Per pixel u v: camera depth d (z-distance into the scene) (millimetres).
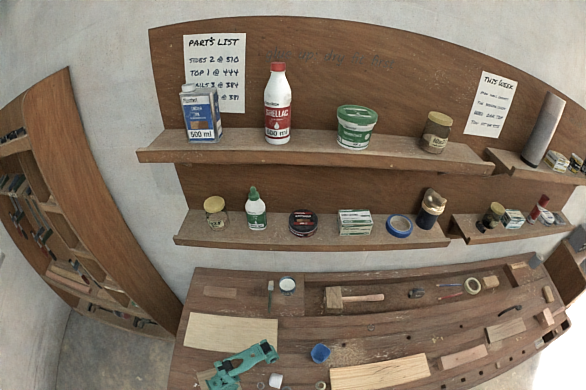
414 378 747
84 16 359
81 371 918
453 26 508
